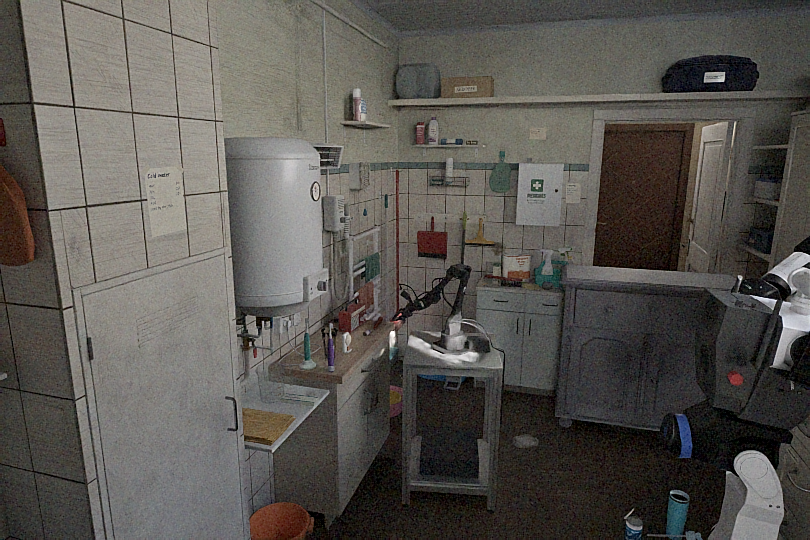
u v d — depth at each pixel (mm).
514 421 3553
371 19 3432
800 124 2435
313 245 1844
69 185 1063
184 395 1445
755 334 1304
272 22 2273
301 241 1789
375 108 3621
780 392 1302
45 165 1010
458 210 4166
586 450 3208
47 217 1027
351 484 2619
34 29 970
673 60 3529
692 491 2818
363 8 3258
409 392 2534
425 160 4160
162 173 1312
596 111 3717
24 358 1129
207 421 1553
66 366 1096
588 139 3784
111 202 1167
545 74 3777
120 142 1181
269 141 1698
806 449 2015
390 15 3517
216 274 1548
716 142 3962
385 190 3956
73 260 1083
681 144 5331
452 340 2642
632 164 5493
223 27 1949
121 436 1234
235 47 2029
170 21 1306
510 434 3388
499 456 3140
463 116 4005
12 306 1107
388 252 4135
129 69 1191
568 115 3789
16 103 992
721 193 3724
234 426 1693
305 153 1754
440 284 2680
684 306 3053
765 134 3464
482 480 2663
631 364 3257
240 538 1772
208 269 1510
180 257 1400
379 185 3813
